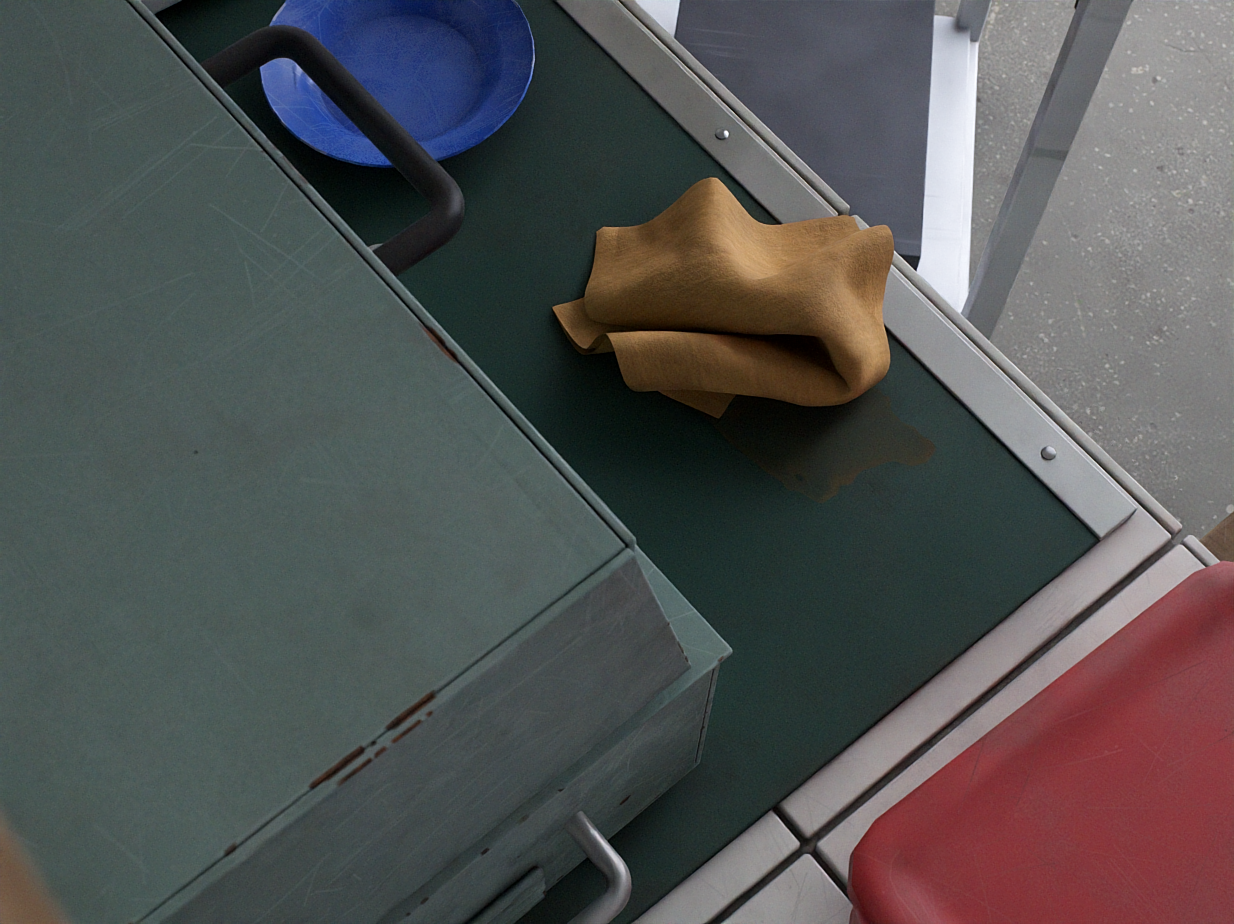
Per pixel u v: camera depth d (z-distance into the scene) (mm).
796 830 591
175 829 331
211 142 410
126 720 341
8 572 356
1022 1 1871
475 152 716
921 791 500
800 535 634
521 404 659
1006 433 654
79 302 388
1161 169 1764
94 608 353
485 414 375
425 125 717
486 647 349
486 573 357
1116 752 509
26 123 412
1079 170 1763
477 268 689
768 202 704
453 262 690
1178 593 530
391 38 739
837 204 712
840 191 1439
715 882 577
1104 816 500
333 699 344
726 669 609
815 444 652
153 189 403
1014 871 492
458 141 697
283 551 359
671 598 486
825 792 592
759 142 719
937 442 653
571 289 684
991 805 501
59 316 386
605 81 735
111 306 387
